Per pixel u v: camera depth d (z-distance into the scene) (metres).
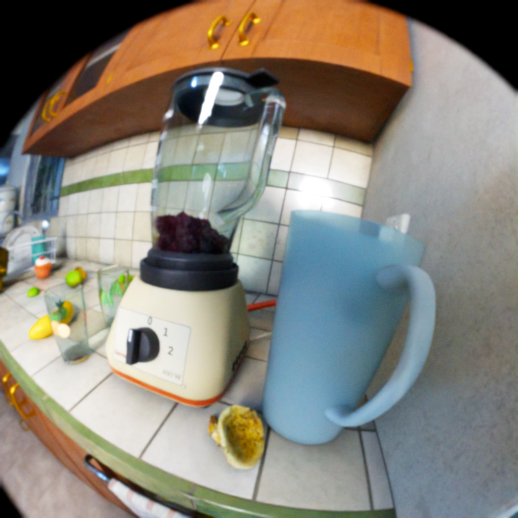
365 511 0.133
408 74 0.162
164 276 0.195
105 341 0.281
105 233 0.660
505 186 0.081
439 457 0.117
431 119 0.168
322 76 0.229
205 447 0.178
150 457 0.148
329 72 0.212
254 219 0.600
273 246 0.624
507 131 0.056
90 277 0.531
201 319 0.204
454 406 0.124
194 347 0.198
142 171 0.561
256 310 0.538
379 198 0.410
